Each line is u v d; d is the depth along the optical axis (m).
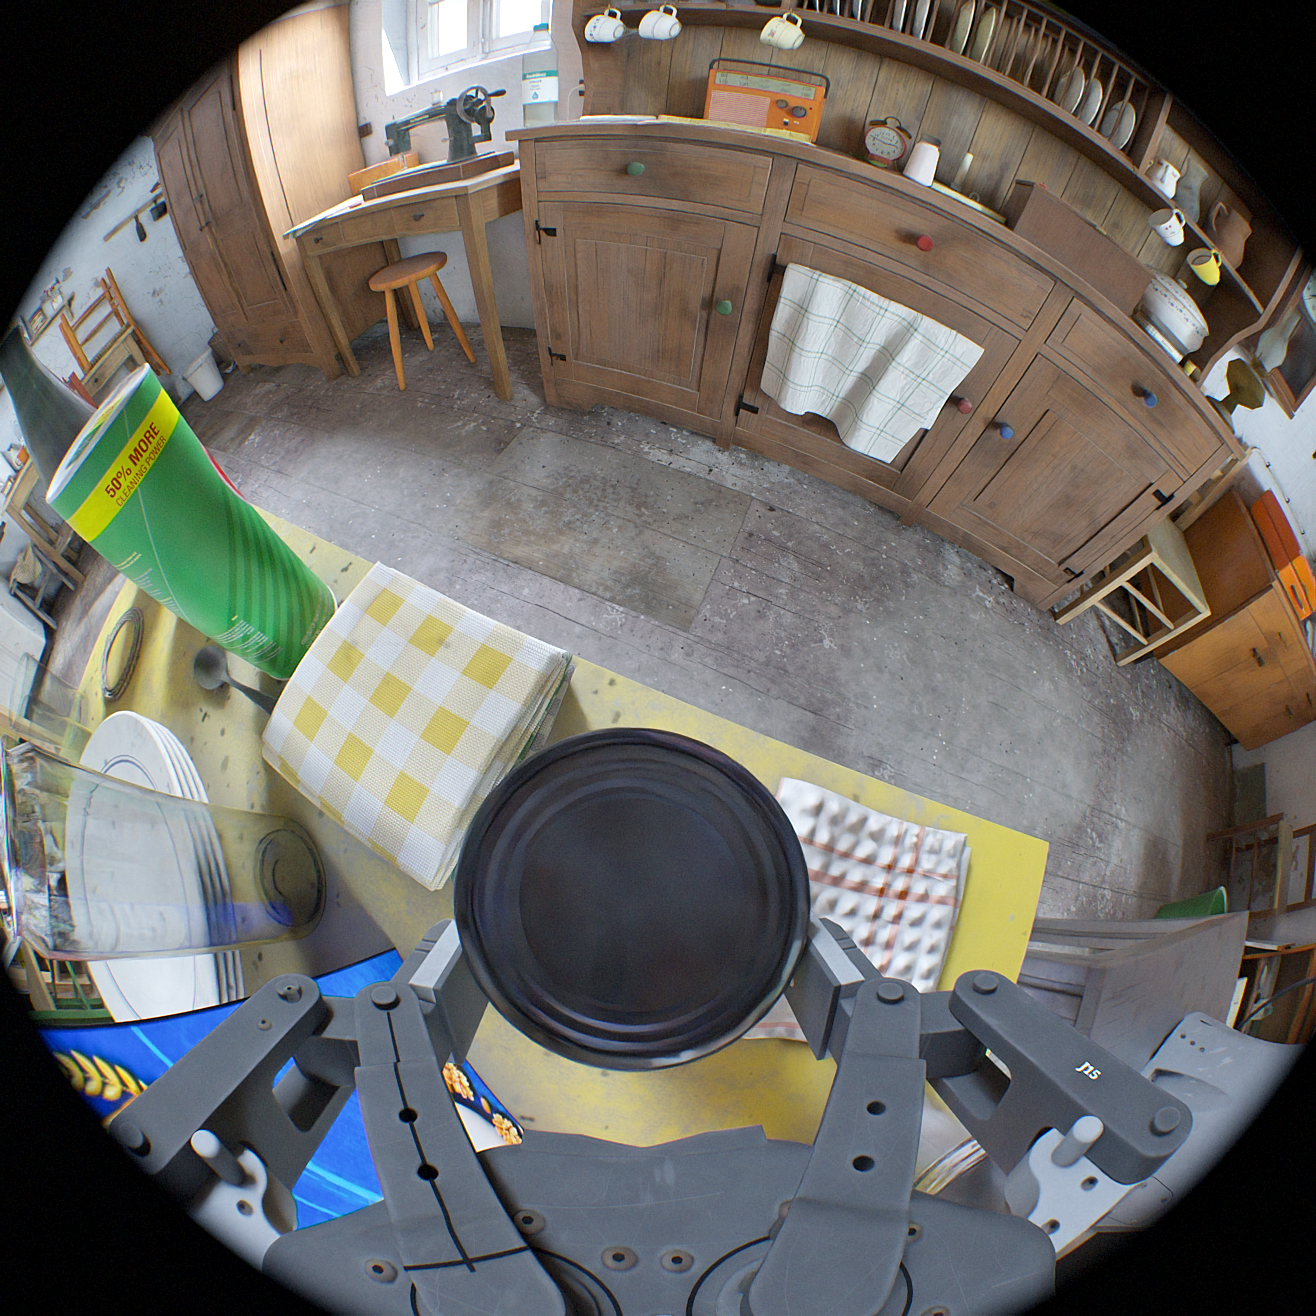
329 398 1.296
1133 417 0.538
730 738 0.208
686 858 0.086
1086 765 0.958
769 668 0.991
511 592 1.009
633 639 0.989
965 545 1.122
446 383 1.327
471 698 0.153
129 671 0.174
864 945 0.167
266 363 1.314
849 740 0.940
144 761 0.127
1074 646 1.121
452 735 0.147
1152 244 0.311
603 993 0.073
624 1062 0.066
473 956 0.072
